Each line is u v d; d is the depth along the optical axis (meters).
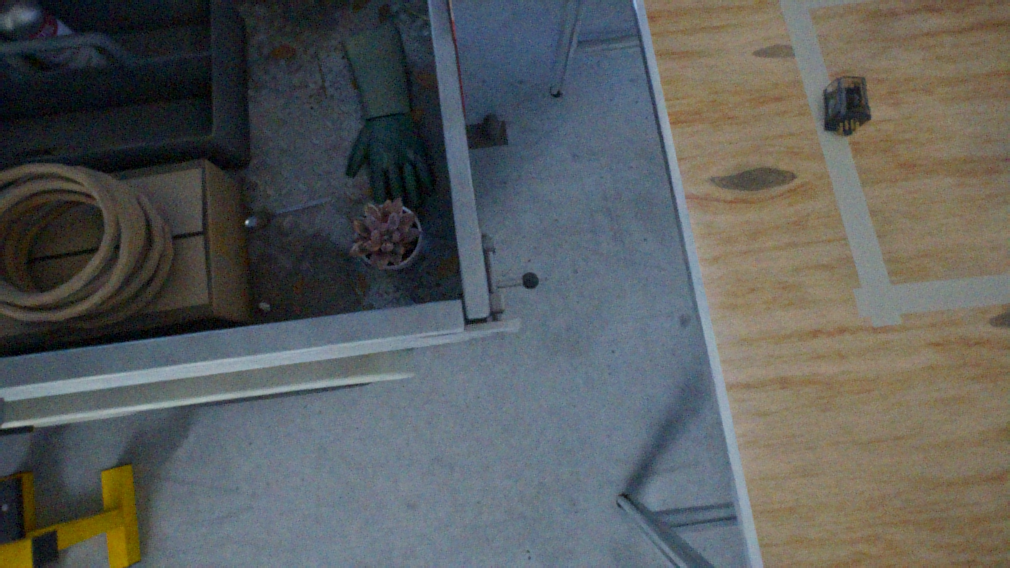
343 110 0.803
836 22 0.639
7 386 0.534
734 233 0.585
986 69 0.624
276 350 0.539
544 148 1.444
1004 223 0.584
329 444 1.287
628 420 1.291
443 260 0.752
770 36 0.636
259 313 0.739
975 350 0.556
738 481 0.547
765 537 0.520
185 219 0.652
